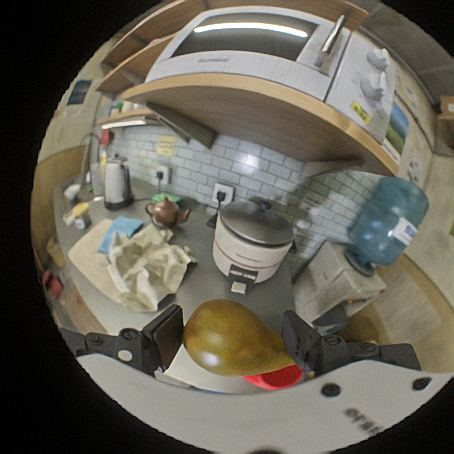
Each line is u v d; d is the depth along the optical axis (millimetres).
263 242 242
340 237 614
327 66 71
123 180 267
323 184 492
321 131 126
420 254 413
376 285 349
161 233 298
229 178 481
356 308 454
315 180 485
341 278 390
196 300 216
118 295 96
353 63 59
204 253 356
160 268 213
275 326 229
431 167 367
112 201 238
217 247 286
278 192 509
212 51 54
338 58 59
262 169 468
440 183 300
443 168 254
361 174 465
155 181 464
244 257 251
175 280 221
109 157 332
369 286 336
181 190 494
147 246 234
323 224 577
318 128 122
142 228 293
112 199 236
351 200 521
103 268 101
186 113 180
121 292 106
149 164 421
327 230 592
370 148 103
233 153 437
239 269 258
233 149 430
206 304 60
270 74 83
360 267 402
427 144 313
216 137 404
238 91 85
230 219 262
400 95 209
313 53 61
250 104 114
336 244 588
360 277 374
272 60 72
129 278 121
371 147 103
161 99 93
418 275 375
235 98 103
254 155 443
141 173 435
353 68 64
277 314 262
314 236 607
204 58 59
